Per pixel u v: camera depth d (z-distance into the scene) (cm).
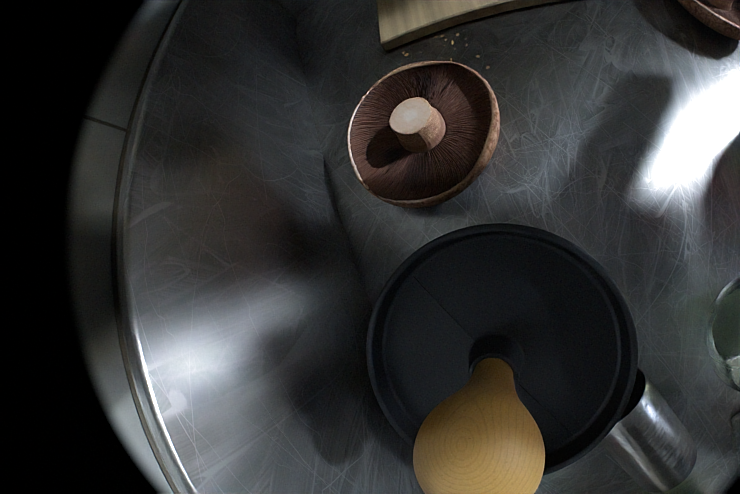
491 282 11.0
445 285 11.5
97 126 5.1
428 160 16.0
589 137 15.1
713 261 12.0
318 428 9.2
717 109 12.1
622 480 11.9
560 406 9.6
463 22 18.3
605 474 12.4
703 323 11.8
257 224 11.5
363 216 19.3
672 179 13.3
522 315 10.5
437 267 11.7
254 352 8.4
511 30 17.3
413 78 16.6
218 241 8.9
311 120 21.4
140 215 5.7
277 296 11.0
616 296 8.4
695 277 12.4
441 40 18.9
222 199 9.8
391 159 16.7
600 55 15.1
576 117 15.5
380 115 17.4
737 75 11.3
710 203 12.3
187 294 6.7
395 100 17.2
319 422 9.5
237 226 10.2
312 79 22.9
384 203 18.9
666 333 12.7
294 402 8.9
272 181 13.8
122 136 6.6
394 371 11.9
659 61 13.7
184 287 6.7
